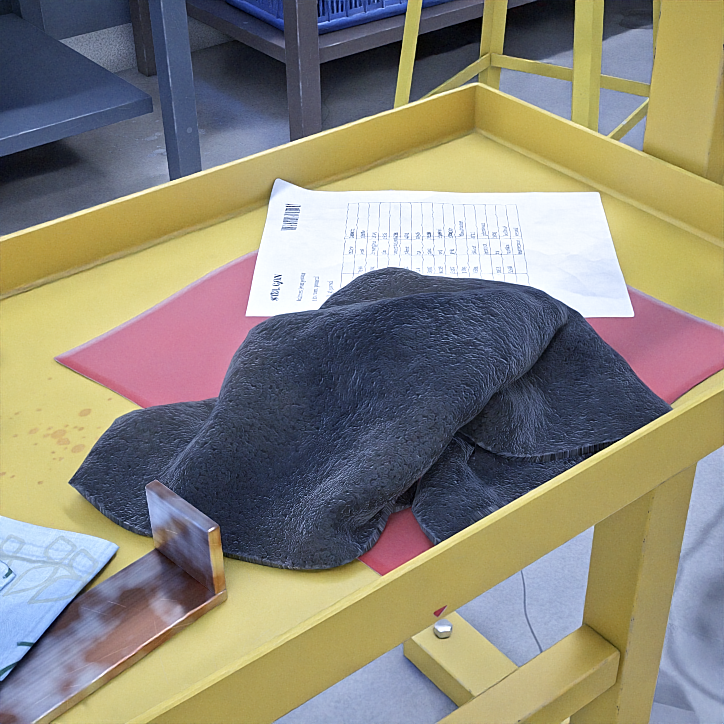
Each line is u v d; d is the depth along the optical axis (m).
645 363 0.606
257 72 2.641
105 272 0.692
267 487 0.510
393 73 2.623
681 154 0.719
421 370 0.504
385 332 0.516
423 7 2.394
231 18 2.367
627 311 0.645
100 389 0.597
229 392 0.524
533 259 0.692
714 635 1.278
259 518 0.502
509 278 0.676
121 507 0.511
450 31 2.837
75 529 0.513
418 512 0.500
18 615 0.461
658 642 0.977
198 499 0.501
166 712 0.392
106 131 2.392
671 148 0.723
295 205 0.756
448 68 2.642
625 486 0.517
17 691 0.434
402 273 0.579
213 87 2.574
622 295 0.658
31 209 2.119
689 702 1.207
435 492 0.502
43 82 2.105
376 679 1.237
